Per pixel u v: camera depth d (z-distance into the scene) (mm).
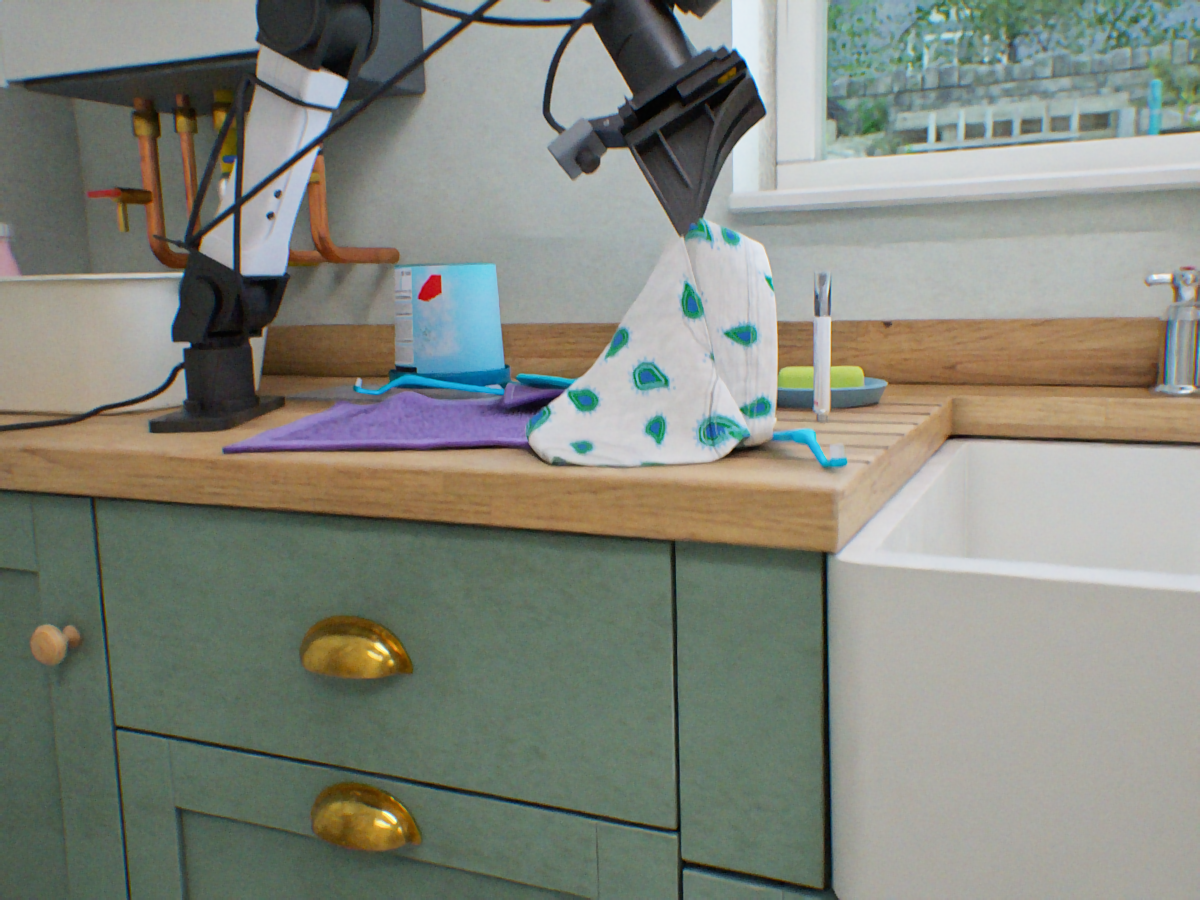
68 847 1028
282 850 931
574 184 1376
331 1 950
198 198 1015
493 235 1433
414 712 843
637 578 748
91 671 981
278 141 990
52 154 1659
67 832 1025
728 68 796
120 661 965
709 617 733
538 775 805
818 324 932
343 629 845
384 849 847
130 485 901
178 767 955
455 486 773
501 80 1395
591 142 853
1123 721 613
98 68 1268
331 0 951
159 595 934
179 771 955
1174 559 1025
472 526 798
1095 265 1152
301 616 874
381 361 1509
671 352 802
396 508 797
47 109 1649
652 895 781
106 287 1101
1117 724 614
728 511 693
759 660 723
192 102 1467
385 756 861
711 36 1279
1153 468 1021
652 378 808
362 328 1514
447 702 829
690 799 759
